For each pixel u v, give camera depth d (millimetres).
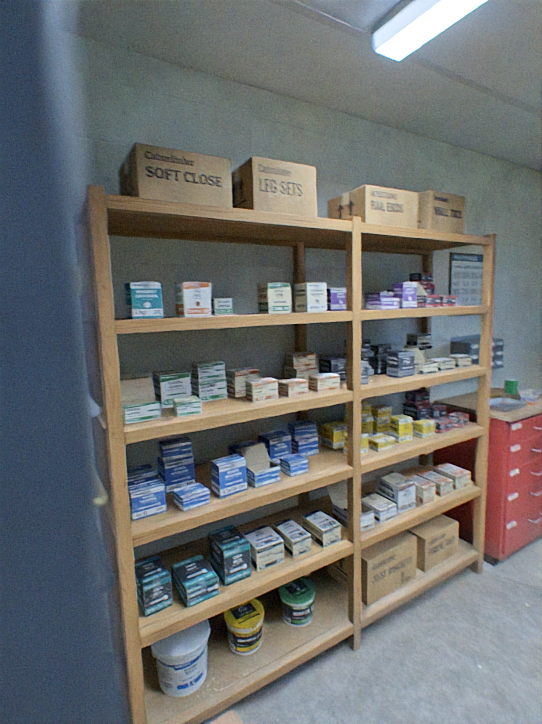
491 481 2361
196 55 1557
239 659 1660
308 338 2077
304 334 2002
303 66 1649
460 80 1780
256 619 1684
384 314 1735
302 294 1650
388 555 1973
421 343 2228
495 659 1779
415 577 2110
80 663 52
